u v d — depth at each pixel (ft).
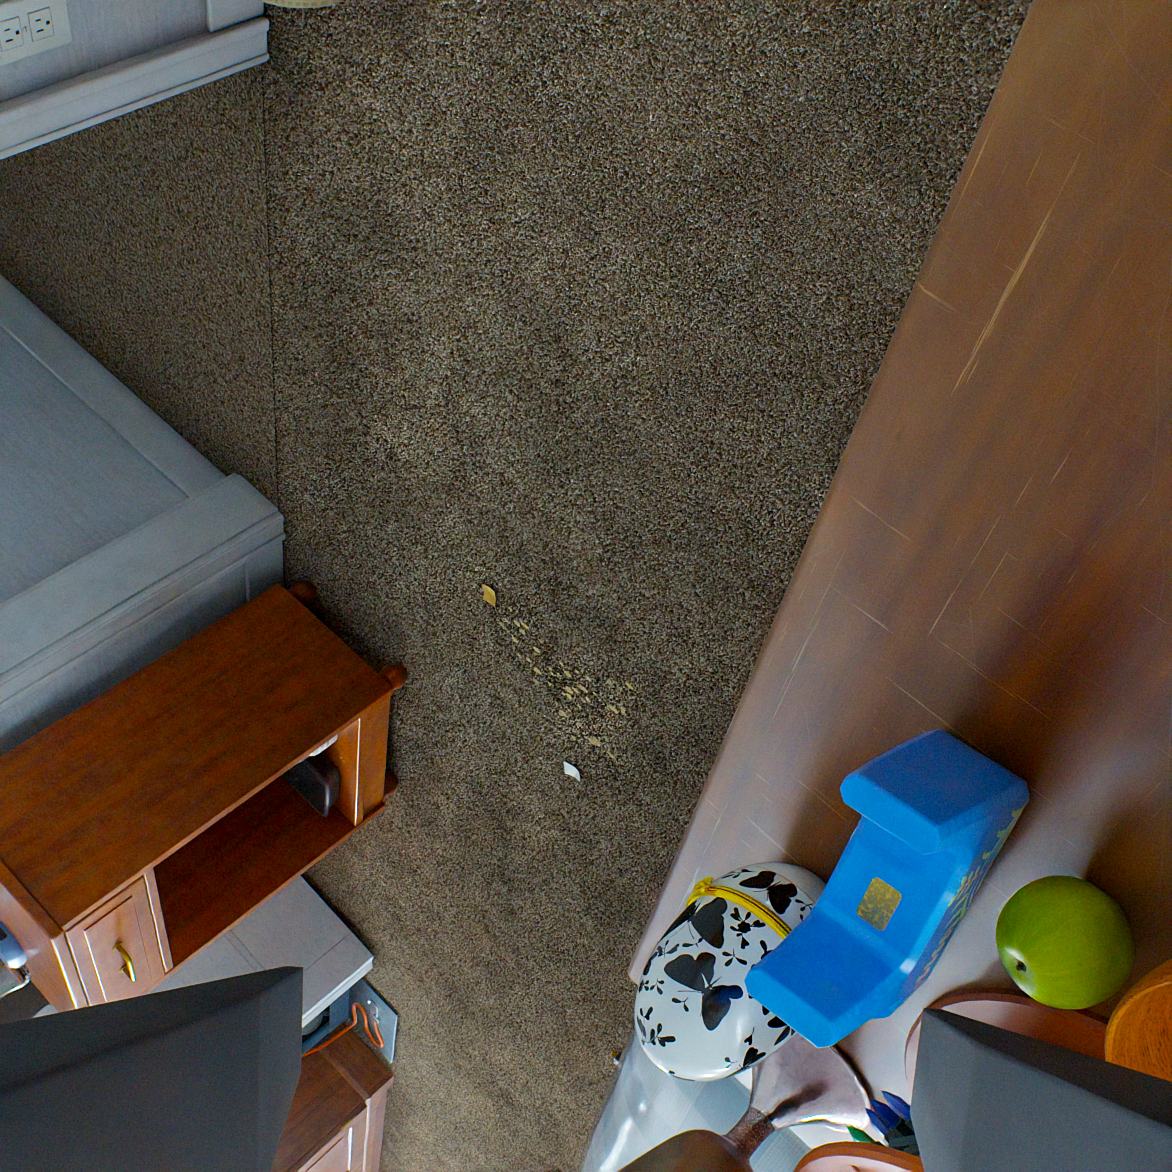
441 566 7.358
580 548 6.363
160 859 7.308
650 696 6.618
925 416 1.324
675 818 7.070
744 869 1.844
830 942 1.472
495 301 5.841
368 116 5.763
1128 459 1.195
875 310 4.486
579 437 5.941
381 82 5.595
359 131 5.898
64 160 7.892
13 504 8.281
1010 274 1.179
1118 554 1.254
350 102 5.836
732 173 4.591
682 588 6.002
